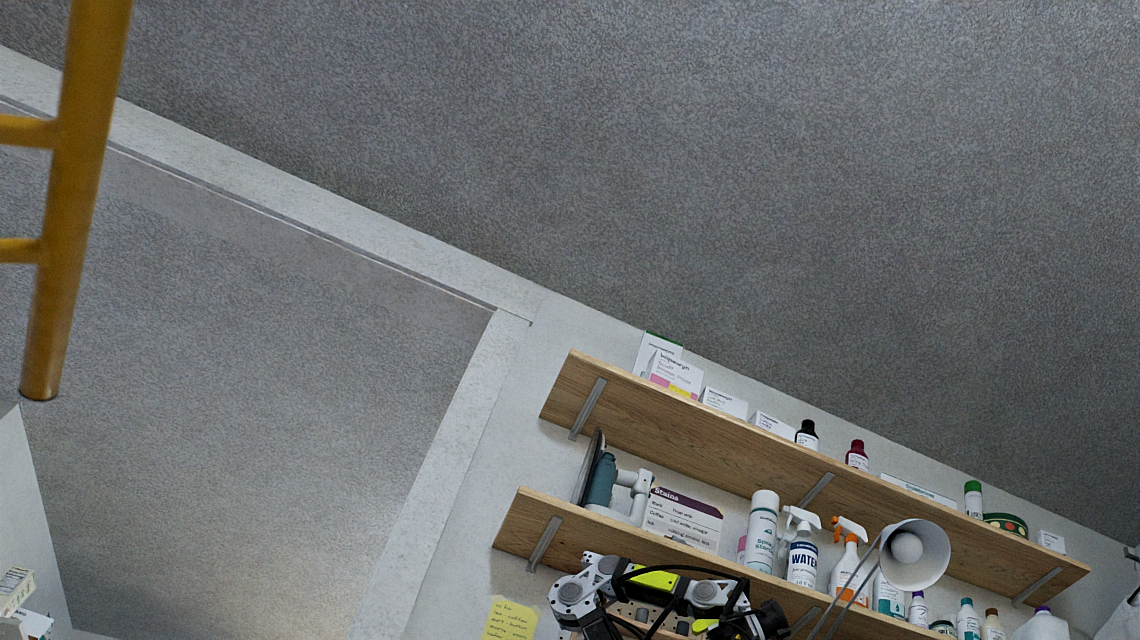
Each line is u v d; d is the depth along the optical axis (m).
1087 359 2.426
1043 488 2.851
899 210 2.062
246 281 2.170
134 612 3.471
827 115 1.875
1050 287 2.237
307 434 2.626
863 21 1.717
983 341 2.375
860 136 1.914
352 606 3.416
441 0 1.654
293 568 3.206
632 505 1.848
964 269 2.194
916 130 1.905
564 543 1.725
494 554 1.734
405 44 1.719
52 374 0.662
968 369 2.453
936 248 2.145
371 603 1.518
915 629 1.991
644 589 1.519
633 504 1.848
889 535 1.619
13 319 2.259
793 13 1.702
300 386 2.466
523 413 1.965
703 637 1.890
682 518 2.063
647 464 2.093
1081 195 2.031
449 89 1.798
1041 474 2.798
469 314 2.073
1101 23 1.719
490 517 1.774
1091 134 1.911
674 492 2.092
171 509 2.921
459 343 2.352
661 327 2.325
